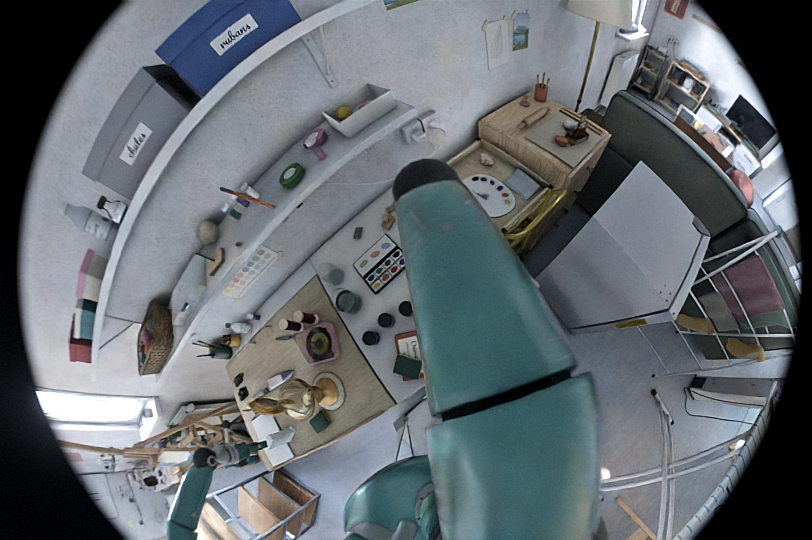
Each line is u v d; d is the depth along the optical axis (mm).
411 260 126
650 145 594
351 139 448
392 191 206
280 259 803
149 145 166
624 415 830
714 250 467
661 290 402
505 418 51
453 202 132
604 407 908
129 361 456
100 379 320
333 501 1106
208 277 458
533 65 731
